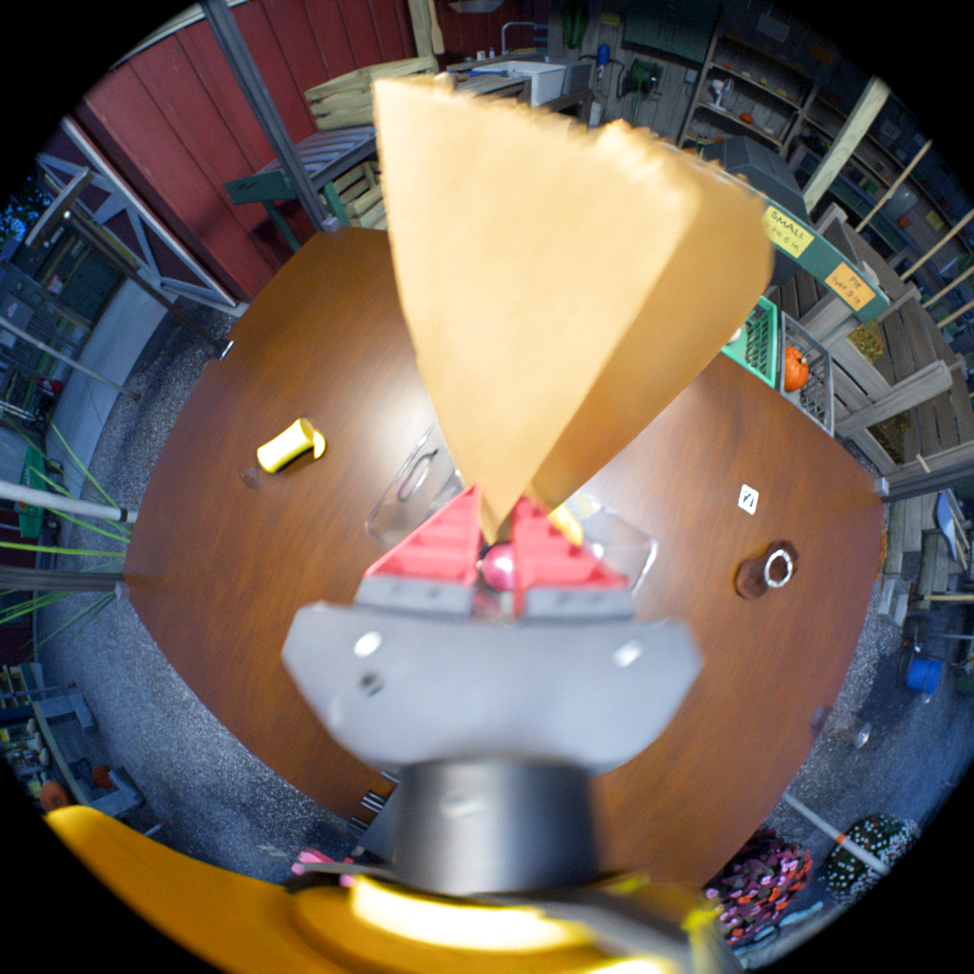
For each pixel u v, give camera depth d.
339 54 0.622
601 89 1.667
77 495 1.419
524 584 0.111
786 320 0.646
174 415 1.457
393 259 0.652
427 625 0.088
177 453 0.577
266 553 0.513
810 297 0.916
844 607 0.416
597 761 0.055
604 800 0.382
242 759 0.987
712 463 0.509
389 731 0.058
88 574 0.391
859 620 0.401
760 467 0.502
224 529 0.528
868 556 0.432
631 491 0.507
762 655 0.423
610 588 0.109
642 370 0.084
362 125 0.768
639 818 0.362
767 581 0.405
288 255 1.514
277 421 0.571
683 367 0.073
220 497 0.543
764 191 0.546
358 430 0.554
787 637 0.423
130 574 0.514
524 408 0.082
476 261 0.071
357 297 0.629
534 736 0.060
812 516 0.471
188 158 0.552
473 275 0.077
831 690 0.372
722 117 1.305
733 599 0.454
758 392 0.536
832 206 0.620
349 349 0.596
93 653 1.094
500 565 0.423
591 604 0.102
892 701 0.736
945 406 0.595
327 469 0.542
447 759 0.055
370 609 0.100
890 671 0.815
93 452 1.493
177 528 0.534
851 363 0.859
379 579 0.106
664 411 0.535
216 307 1.636
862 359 0.789
